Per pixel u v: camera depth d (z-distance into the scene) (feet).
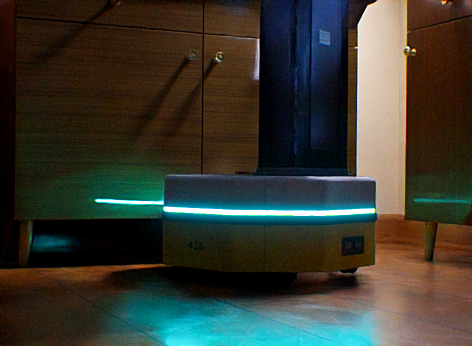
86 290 5.877
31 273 6.824
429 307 5.267
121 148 7.485
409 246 9.857
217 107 7.881
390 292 5.936
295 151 6.311
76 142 7.308
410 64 8.336
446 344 4.103
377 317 4.880
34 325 4.502
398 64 10.553
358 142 10.313
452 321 4.760
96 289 5.935
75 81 7.294
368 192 6.584
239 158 7.989
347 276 6.861
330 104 6.651
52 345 3.986
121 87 7.474
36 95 7.150
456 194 7.682
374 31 10.388
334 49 6.683
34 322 4.593
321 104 6.551
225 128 7.920
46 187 7.202
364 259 6.549
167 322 4.649
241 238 6.079
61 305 5.197
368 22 10.347
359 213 6.485
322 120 6.566
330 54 6.639
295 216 6.103
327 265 6.149
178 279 6.555
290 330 4.448
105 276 6.690
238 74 7.969
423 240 10.005
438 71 7.927
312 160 6.480
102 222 8.887
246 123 8.014
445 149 7.830
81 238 8.786
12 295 5.589
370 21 10.360
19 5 7.073
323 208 6.132
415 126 8.259
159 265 7.541
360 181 6.494
